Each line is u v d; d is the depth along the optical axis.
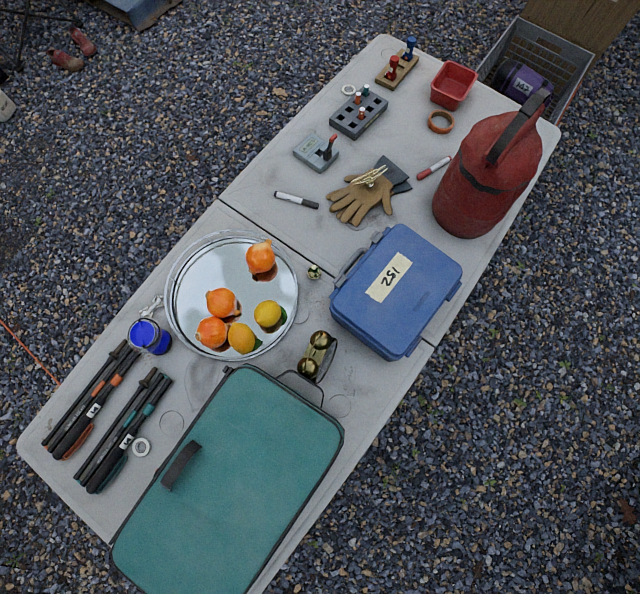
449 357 1.783
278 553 0.911
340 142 1.254
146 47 2.388
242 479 0.762
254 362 1.052
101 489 0.947
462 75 1.294
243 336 1.000
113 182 2.073
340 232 1.160
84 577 1.516
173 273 1.127
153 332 0.953
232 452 0.781
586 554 1.529
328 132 1.266
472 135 0.886
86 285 1.899
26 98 2.283
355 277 0.985
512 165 0.832
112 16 2.485
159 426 1.003
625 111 2.210
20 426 1.697
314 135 1.227
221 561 0.716
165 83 2.282
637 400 1.716
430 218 1.172
